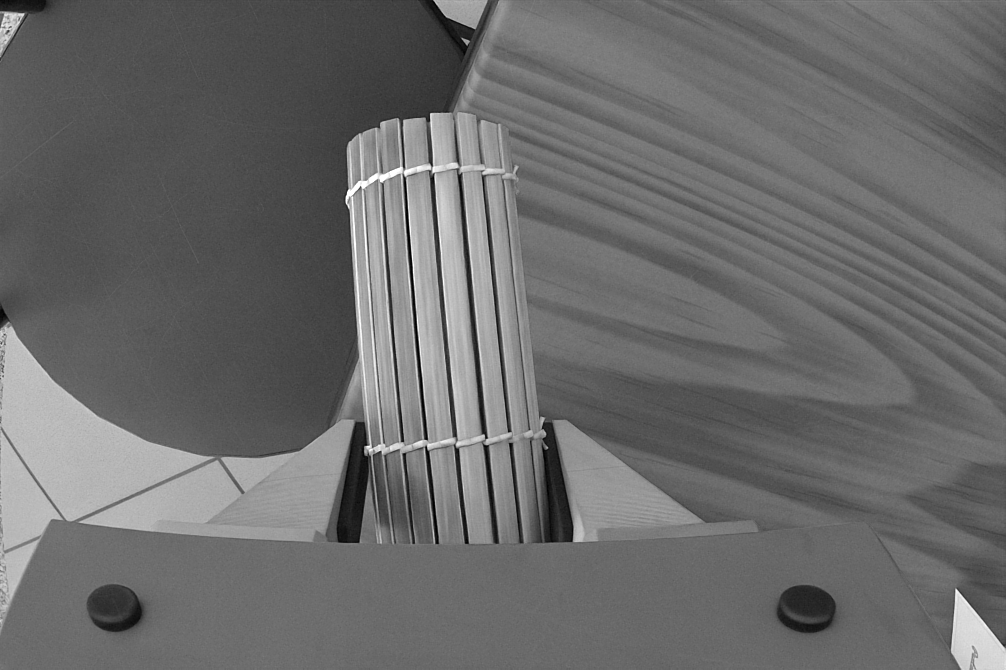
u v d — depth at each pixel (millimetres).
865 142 277
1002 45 273
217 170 517
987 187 289
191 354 553
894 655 71
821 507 322
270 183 525
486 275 141
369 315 142
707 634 76
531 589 82
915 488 328
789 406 304
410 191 141
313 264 546
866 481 322
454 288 138
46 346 536
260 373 565
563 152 263
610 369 289
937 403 316
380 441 137
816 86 268
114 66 486
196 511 1097
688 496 310
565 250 273
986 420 324
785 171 276
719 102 265
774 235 282
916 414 316
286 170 524
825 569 85
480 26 254
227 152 515
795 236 283
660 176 270
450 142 144
